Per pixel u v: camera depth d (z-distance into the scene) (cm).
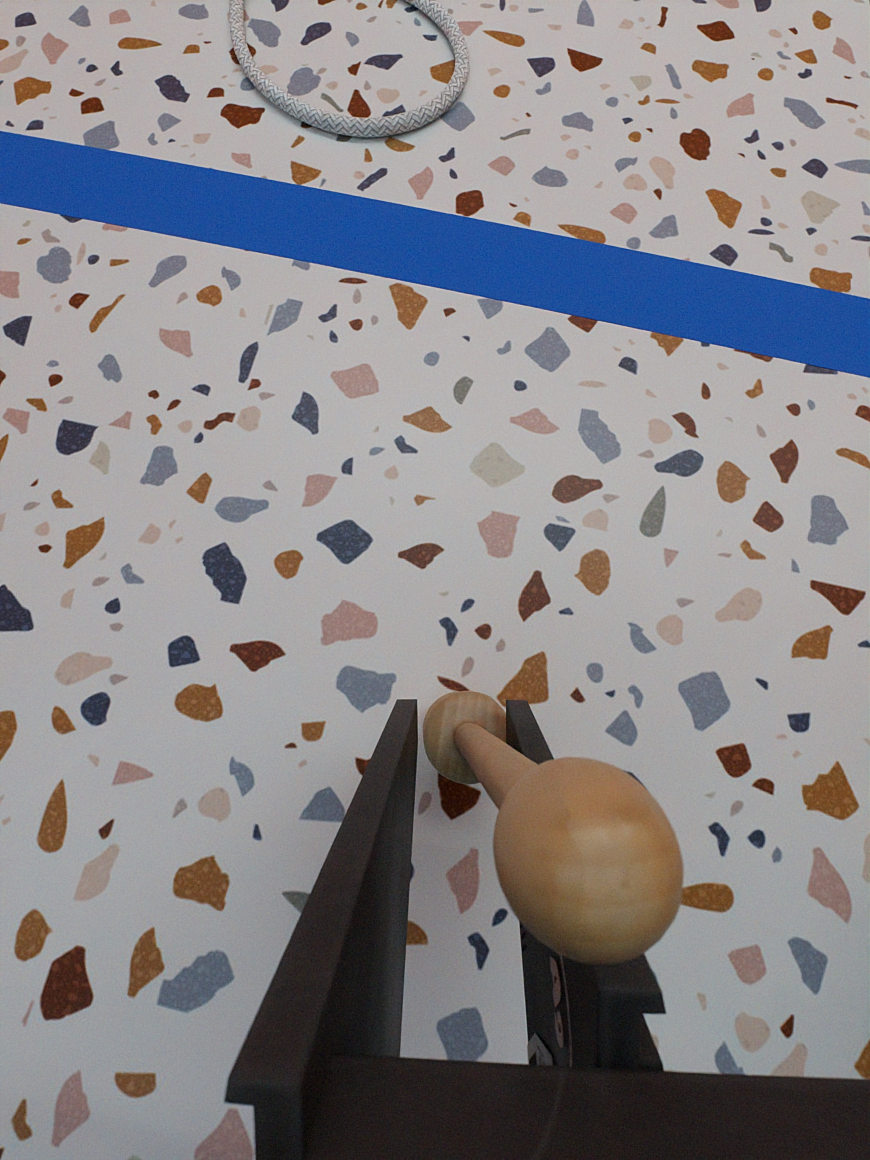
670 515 15.1
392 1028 6.6
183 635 14.1
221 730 13.5
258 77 18.3
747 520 15.1
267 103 18.7
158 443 15.4
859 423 15.9
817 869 12.9
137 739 13.4
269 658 14.0
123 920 12.4
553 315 16.6
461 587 14.5
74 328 16.3
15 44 19.3
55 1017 11.9
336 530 14.8
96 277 16.8
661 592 14.5
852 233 17.6
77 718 13.5
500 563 14.7
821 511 15.1
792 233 17.6
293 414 15.7
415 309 16.6
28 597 14.3
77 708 13.6
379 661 14.0
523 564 14.7
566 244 17.3
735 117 18.8
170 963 12.2
